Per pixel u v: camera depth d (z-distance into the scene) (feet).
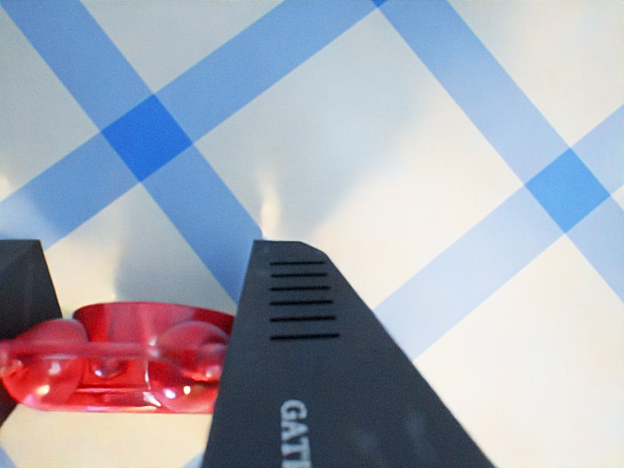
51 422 0.397
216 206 0.424
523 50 0.456
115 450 0.398
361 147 0.437
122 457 0.397
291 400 0.190
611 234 0.441
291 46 0.443
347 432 0.177
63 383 0.260
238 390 0.194
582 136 0.450
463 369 0.421
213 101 0.434
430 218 0.433
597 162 0.448
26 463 0.393
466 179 0.439
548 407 0.421
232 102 0.434
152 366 0.262
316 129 0.436
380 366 0.209
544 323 0.429
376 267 0.426
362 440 0.174
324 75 0.442
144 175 0.423
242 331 0.228
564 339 0.428
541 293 0.432
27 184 0.417
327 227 0.427
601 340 0.430
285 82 0.439
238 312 0.242
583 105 0.453
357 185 0.433
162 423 0.402
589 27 0.462
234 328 0.230
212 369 0.250
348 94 0.441
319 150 0.434
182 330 0.271
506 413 0.419
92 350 0.223
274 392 0.194
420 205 0.434
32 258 0.304
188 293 0.414
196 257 0.418
